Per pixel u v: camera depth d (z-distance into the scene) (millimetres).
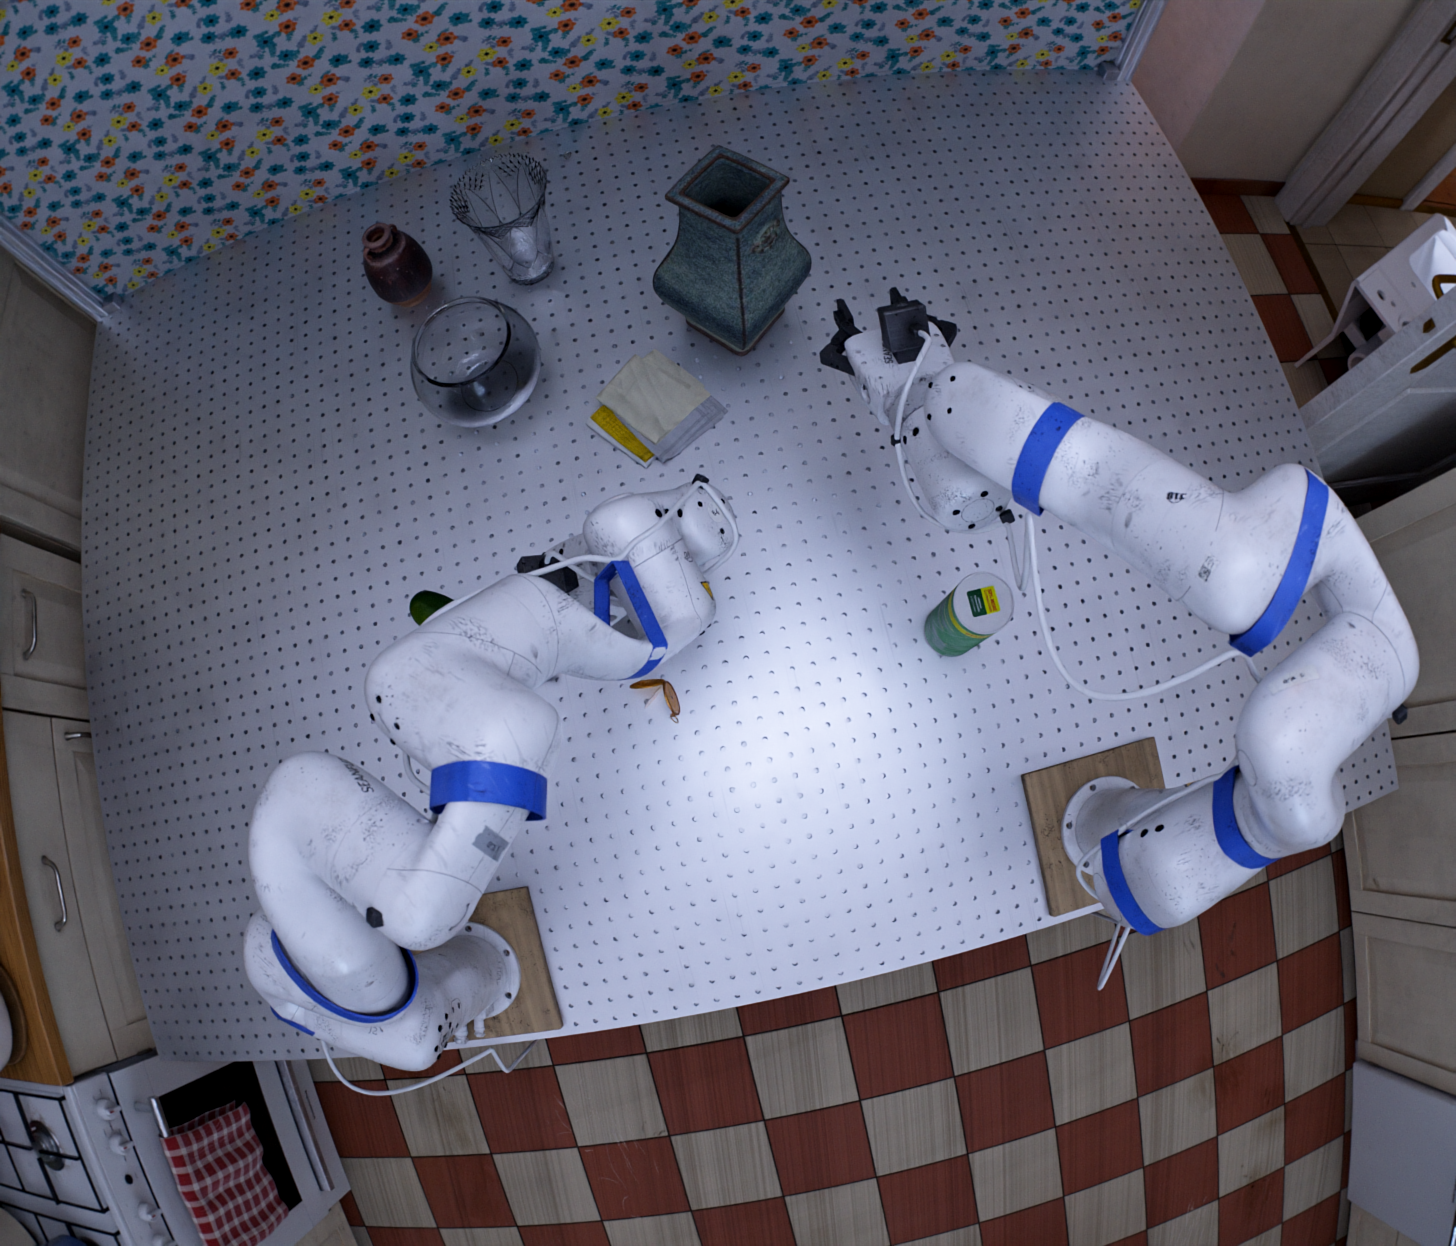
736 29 1083
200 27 751
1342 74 1408
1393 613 492
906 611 1107
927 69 1232
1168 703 1081
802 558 1119
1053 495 626
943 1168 1678
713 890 1062
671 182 1210
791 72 1205
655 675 1102
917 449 787
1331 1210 1592
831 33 1121
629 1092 1724
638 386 1140
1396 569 1353
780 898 1059
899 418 789
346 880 543
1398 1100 1351
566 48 1051
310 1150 1519
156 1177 1015
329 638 1119
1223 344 1156
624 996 1045
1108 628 1098
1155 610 1100
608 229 1202
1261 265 1981
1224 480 1124
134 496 1162
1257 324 1161
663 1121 1712
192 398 1183
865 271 1179
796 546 1122
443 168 1229
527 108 1163
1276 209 2012
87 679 1120
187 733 1104
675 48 1103
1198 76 1579
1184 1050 1698
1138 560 579
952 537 1119
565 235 1199
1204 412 1140
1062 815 1048
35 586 1179
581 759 1089
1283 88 1508
